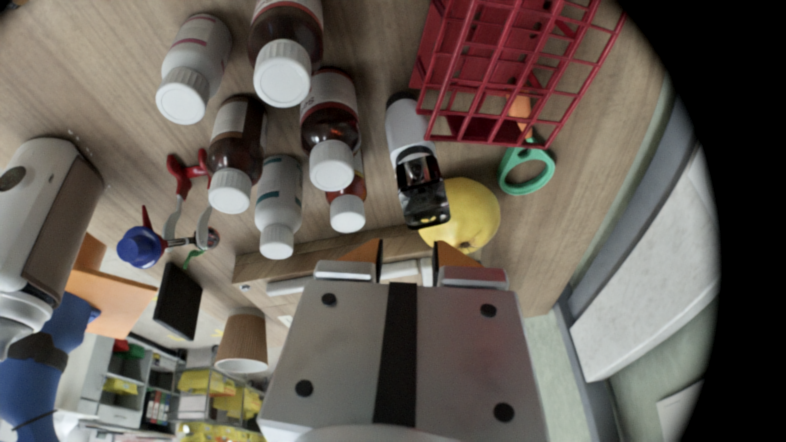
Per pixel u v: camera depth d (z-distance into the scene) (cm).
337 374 11.7
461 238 35.4
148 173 38.2
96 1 22.5
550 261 54.7
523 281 60.5
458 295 13.8
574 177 38.3
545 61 26.7
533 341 106.2
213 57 22.0
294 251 49.7
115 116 31.6
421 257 44.3
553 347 88.7
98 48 25.7
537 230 47.4
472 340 12.1
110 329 80.3
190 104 21.0
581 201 41.9
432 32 25.0
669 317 34.2
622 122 31.2
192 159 36.6
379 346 12.4
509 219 45.4
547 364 95.2
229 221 45.8
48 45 25.0
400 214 44.6
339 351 12.5
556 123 23.7
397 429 8.6
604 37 24.1
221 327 317.9
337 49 26.7
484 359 11.4
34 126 31.8
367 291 14.6
